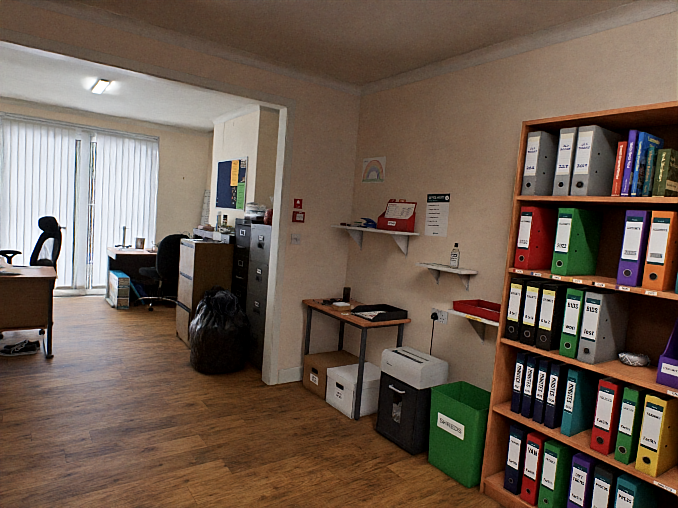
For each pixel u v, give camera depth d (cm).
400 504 231.2
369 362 371.3
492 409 241.4
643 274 185.5
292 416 320.8
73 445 261.1
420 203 333.0
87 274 642.4
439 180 318.3
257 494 229.9
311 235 381.2
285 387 372.5
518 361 233.0
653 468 181.6
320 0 236.6
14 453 248.4
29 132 581.0
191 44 306.5
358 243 387.3
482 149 289.1
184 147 686.4
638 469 186.0
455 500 238.3
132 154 653.1
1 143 572.9
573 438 210.2
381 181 369.0
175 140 677.7
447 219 311.8
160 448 265.3
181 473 242.5
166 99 494.8
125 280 589.2
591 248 222.9
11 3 251.0
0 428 273.1
